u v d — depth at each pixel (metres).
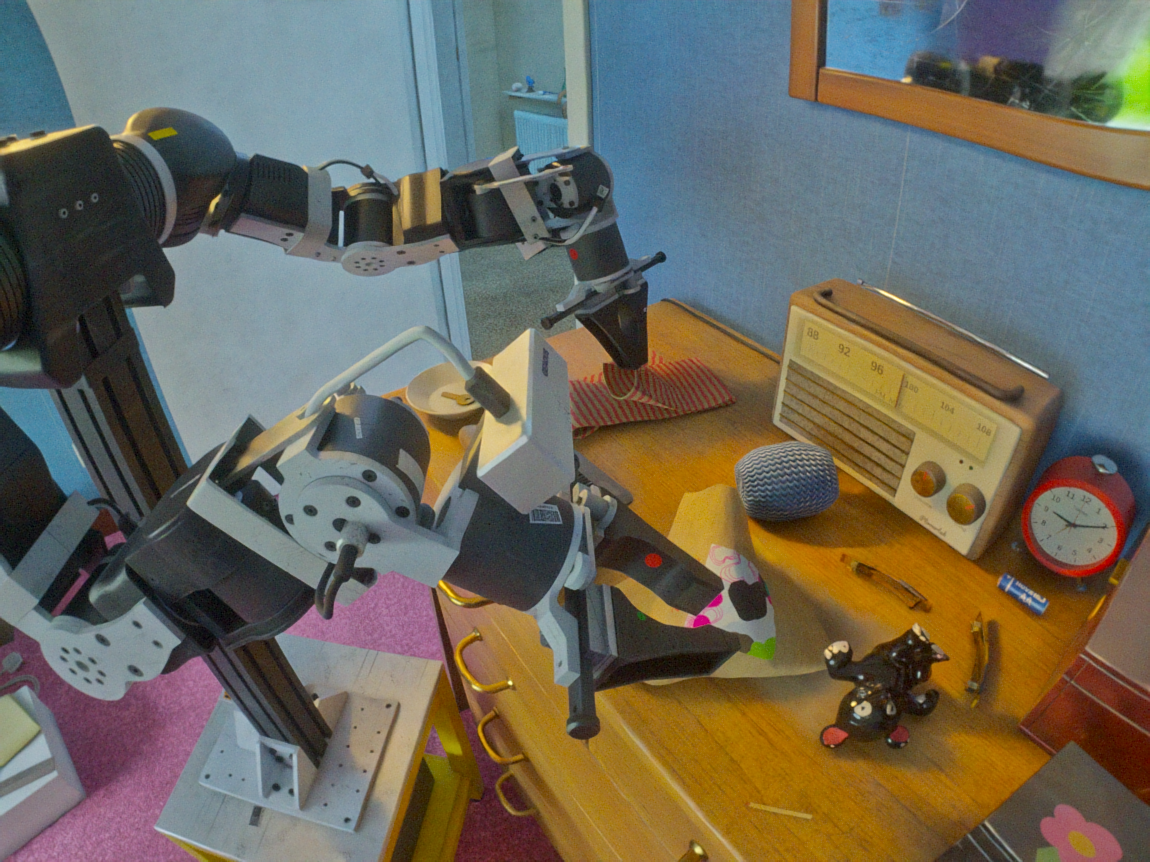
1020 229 0.472
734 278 0.833
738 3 0.636
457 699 1.266
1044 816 0.248
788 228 0.721
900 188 0.570
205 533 0.254
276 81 1.365
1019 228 0.473
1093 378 0.453
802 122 0.640
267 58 1.323
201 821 0.667
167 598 0.275
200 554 0.255
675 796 0.369
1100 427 0.459
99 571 0.325
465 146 3.992
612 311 0.639
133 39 1.121
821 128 0.622
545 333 2.700
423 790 0.981
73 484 1.656
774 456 0.530
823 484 0.514
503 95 3.873
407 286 1.860
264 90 1.360
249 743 0.735
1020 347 0.513
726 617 0.414
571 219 0.622
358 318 1.818
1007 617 0.435
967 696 0.386
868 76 0.527
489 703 0.926
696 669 0.310
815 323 0.550
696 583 0.336
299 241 0.576
